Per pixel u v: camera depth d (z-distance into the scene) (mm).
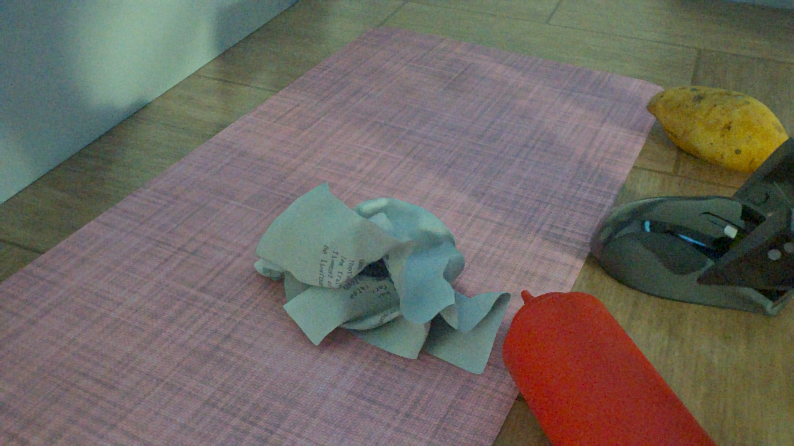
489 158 565
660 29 781
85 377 384
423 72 681
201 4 659
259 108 619
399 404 376
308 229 397
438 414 371
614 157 571
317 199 398
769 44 757
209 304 430
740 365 405
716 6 839
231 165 548
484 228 495
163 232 483
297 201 423
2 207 503
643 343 416
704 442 297
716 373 400
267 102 628
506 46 736
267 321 420
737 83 683
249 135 583
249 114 610
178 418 365
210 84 655
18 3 479
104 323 416
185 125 597
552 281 454
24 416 364
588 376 324
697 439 297
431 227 424
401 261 387
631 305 441
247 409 371
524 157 568
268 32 749
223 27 698
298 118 607
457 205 515
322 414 369
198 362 394
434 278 395
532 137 592
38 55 504
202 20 665
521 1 836
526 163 561
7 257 461
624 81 677
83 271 450
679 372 399
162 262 459
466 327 391
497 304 400
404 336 406
